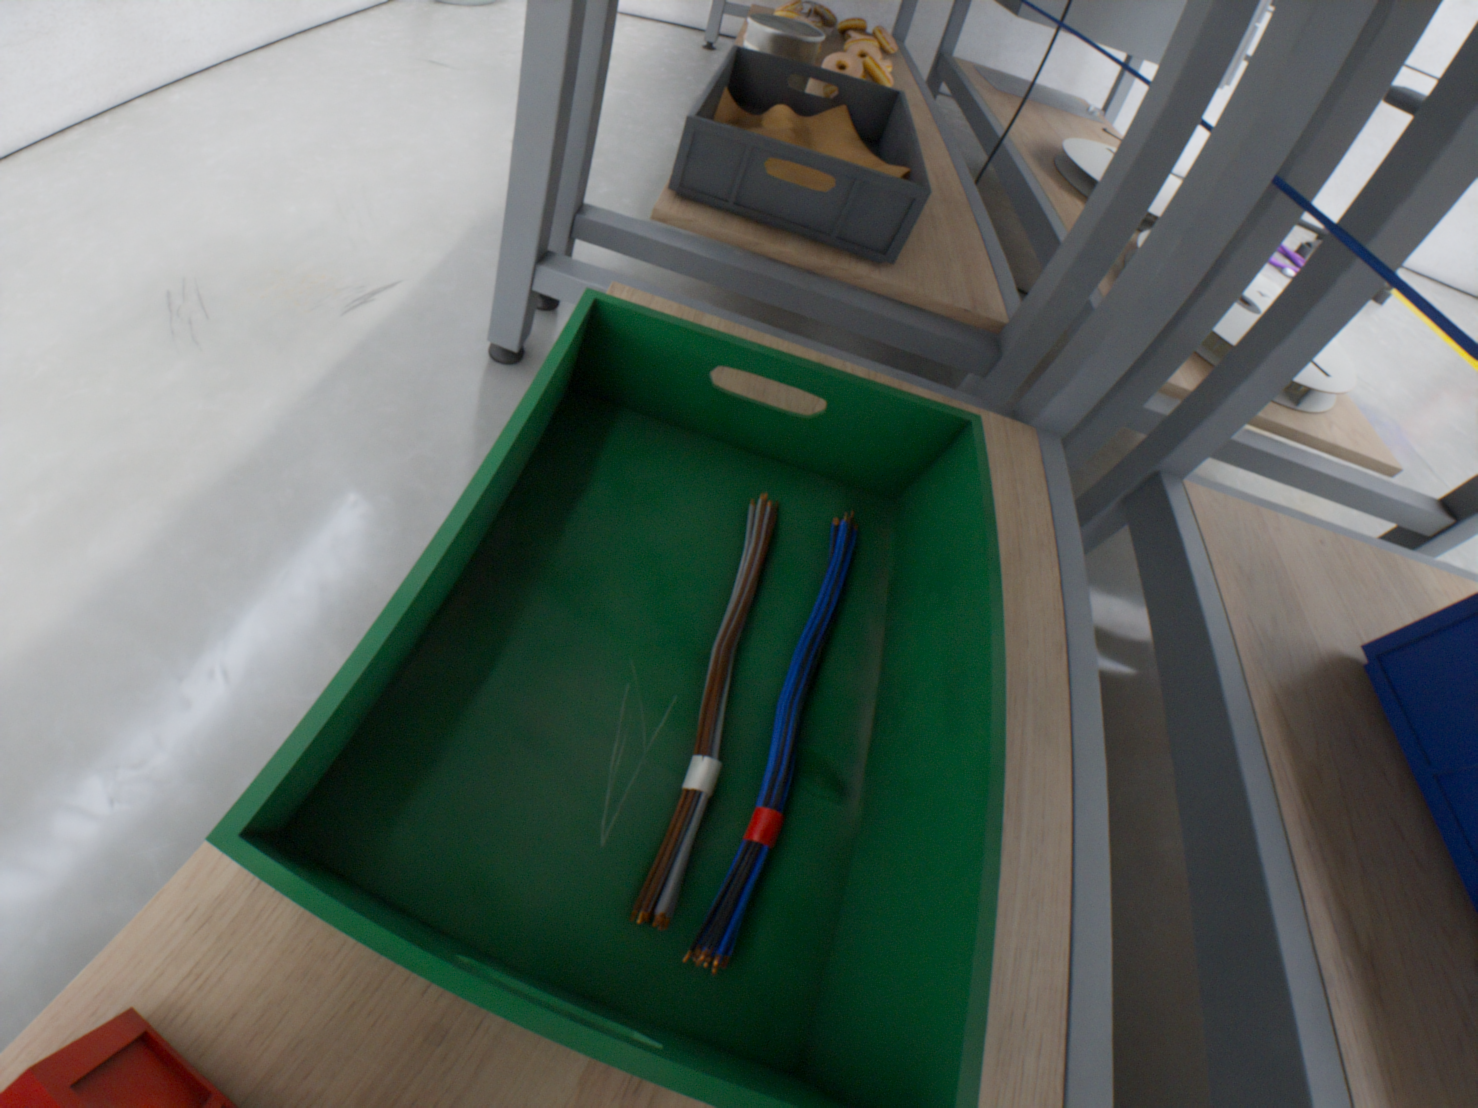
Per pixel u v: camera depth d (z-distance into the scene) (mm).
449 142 1319
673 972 150
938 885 124
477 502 298
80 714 407
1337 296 205
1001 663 182
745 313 856
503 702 284
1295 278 244
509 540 375
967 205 753
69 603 497
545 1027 100
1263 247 298
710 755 237
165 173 1212
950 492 298
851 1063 87
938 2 1608
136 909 275
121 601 506
